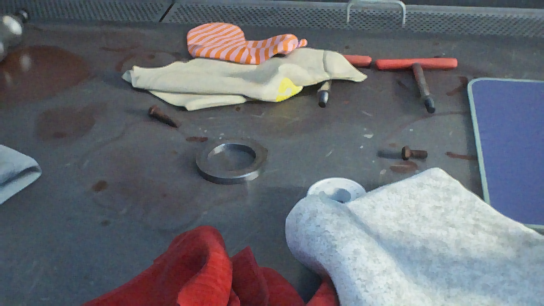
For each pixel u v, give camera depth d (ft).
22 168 2.175
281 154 2.286
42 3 3.640
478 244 1.739
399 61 2.724
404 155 2.209
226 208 2.059
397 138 2.341
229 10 3.467
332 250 1.550
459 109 2.483
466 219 1.837
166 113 2.536
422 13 3.347
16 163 2.172
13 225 2.030
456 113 2.461
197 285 1.579
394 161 2.229
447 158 2.232
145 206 2.082
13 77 2.819
